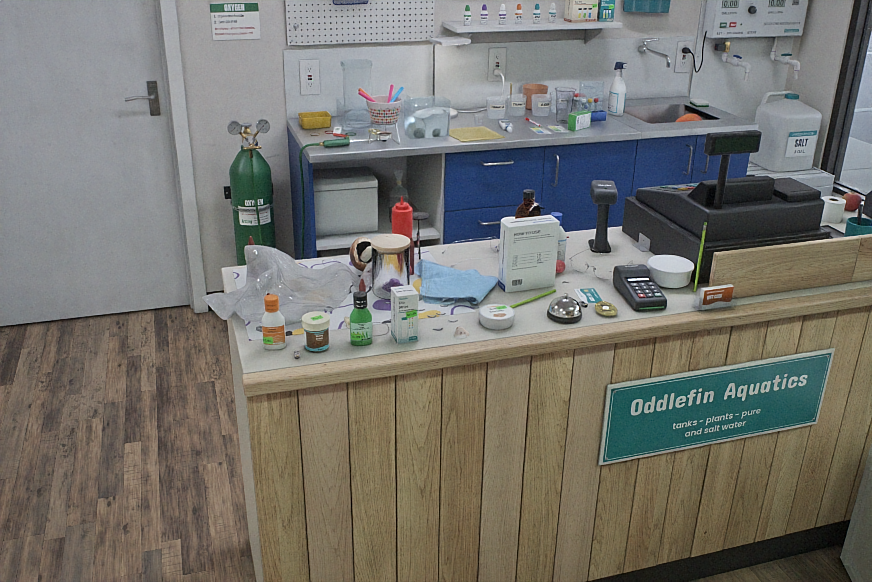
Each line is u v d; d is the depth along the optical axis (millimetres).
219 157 3795
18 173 3640
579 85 4170
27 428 3168
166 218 3912
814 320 2225
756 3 4175
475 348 1922
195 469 2963
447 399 1974
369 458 1975
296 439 1893
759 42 4370
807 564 2582
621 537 2339
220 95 3687
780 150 4251
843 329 2273
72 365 3592
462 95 4010
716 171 3927
